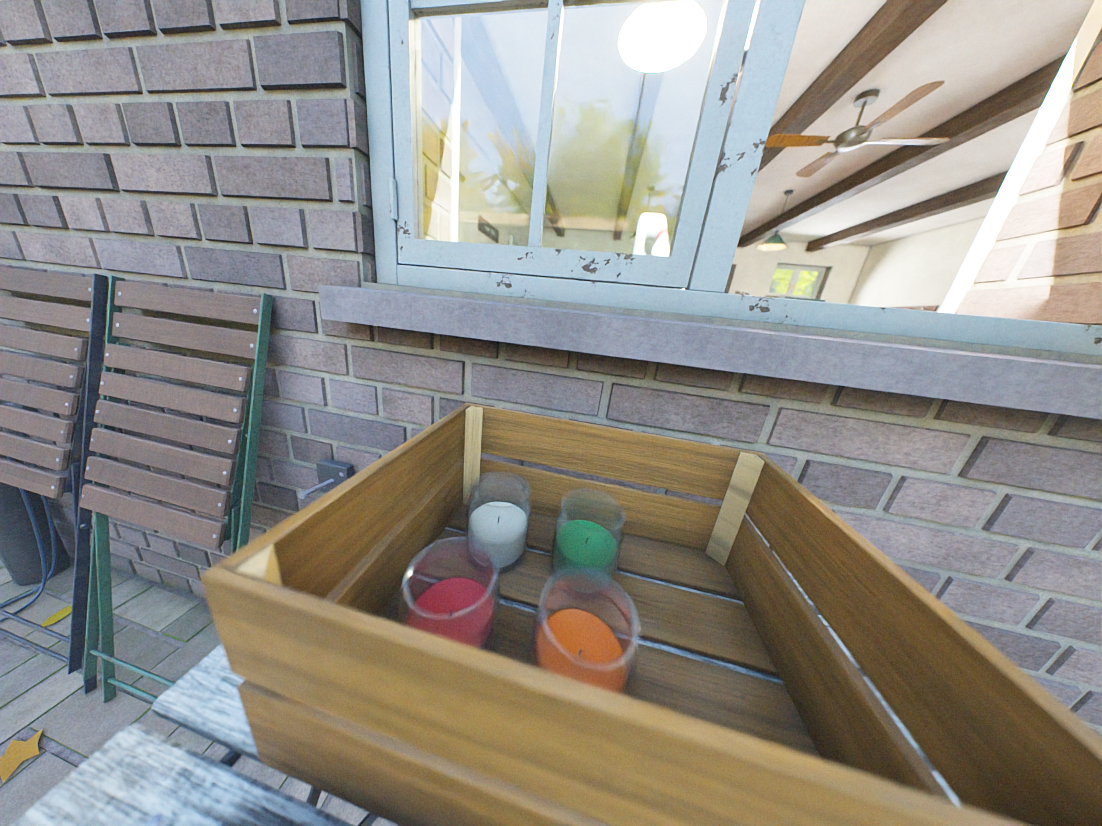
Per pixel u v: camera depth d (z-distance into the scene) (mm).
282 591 138
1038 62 1662
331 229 501
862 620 203
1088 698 457
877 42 1490
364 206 499
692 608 322
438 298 446
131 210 575
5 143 601
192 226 557
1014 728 131
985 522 423
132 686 685
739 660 276
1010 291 525
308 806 179
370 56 441
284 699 164
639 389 466
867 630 198
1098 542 400
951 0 1414
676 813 116
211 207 538
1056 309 469
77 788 176
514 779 133
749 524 355
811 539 255
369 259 527
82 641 682
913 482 422
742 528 357
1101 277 435
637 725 107
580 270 463
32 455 637
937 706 158
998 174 2701
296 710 160
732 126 378
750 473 348
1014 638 453
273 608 135
